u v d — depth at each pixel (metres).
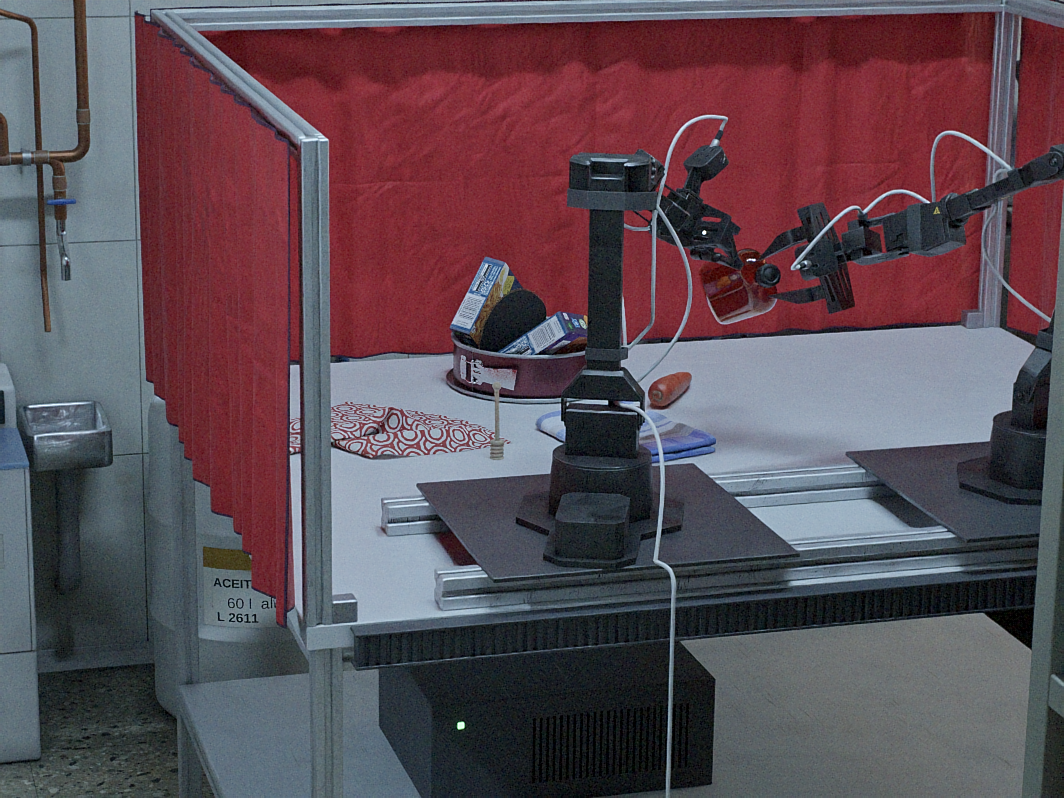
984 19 4.297
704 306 4.287
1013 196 4.345
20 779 4.334
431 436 3.650
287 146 2.824
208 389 3.443
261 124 2.935
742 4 4.118
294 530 3.309
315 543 2.951
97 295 4.667
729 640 4.362
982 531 3.194
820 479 3.439
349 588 3.102
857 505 3.439
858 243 3.472
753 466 3.604
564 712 3.693
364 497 3.445
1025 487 3.332
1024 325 4.358
